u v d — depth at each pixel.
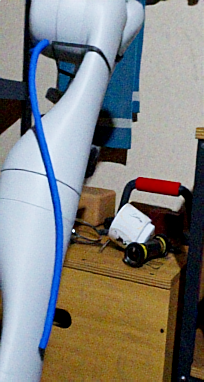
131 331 0.929
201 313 1.224
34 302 0.482
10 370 0.456
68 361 0.993
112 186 1.407
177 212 1.211
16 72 1.492
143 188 1.215
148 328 0.915
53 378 1.012
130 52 1.266
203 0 1.250
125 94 1.287
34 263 0.485
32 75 0.528
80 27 0.557
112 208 1.298
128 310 0.927
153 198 1.362
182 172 1.321
